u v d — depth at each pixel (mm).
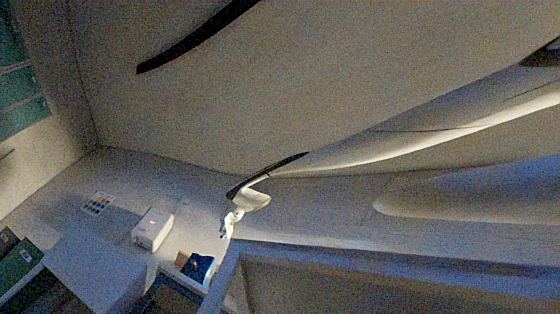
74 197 2283
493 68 1085
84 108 2541
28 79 1434
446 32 1063
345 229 1102
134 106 2020
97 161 2772
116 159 2649
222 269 291
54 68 1902
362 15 1081
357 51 1117
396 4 1057
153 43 1454
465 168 1233
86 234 1011
